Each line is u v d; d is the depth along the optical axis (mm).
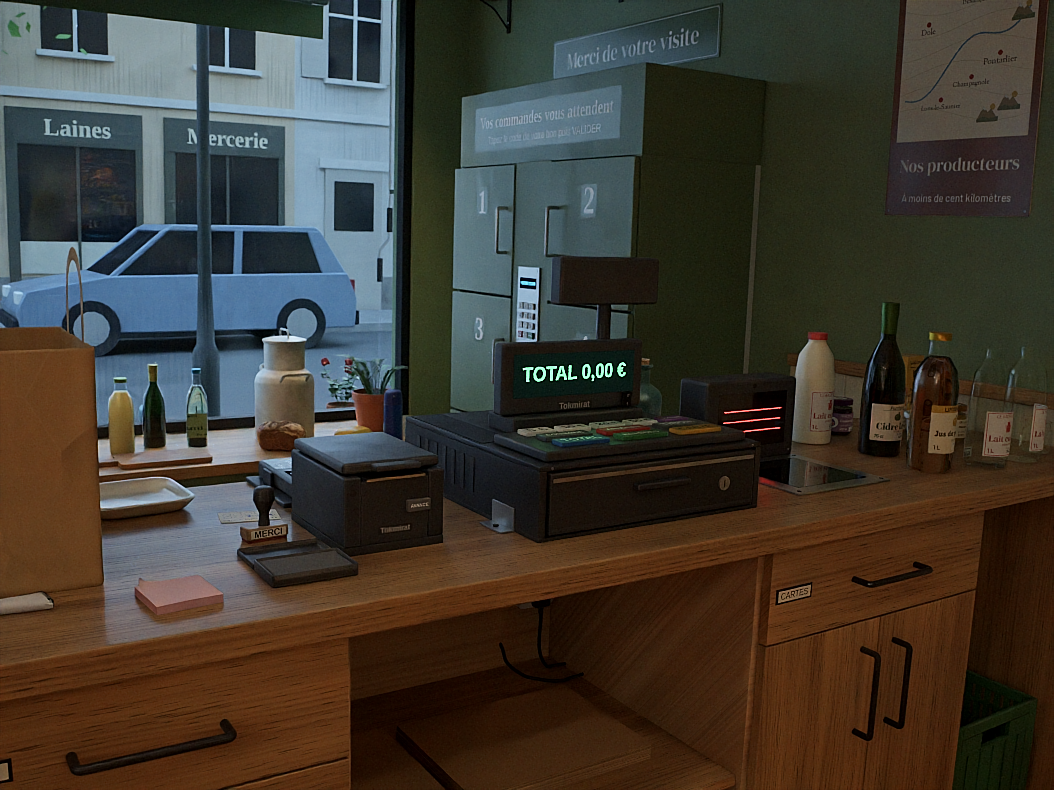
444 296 4421
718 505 1583
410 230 4309
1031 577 2247
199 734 1103
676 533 1479
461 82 4310
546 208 2990
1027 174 2255
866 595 1697
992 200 2332
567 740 1684
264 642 1107
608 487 1459
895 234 2570
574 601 2001
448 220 4376
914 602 1774
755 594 1580
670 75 2717
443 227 4369
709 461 1558
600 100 2843
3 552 1122
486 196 3350
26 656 983
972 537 1842
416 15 4161
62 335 1342
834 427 2257
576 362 1671
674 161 2768
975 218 2377
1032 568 2244
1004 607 2308
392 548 1358
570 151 2979
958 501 1766
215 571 1251
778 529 1525
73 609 1110
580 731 1717
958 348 2437
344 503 1311
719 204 2878
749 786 1628
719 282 2922
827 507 1650
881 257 2611
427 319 4394
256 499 1368
